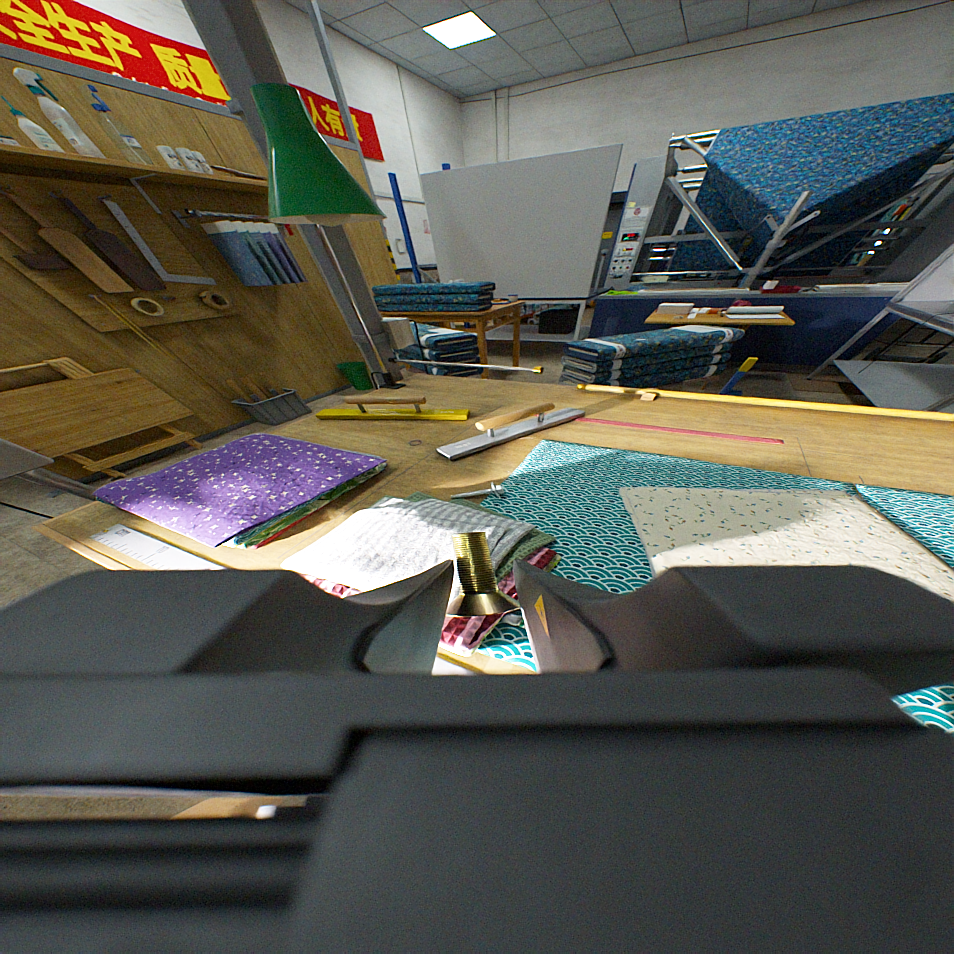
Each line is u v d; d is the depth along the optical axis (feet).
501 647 0.799
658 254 18.764
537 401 2.176
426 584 0.264
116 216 4.129
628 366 4.176
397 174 15.077
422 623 0.246
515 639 0.815
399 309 7.065
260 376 6.781
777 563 0.969
